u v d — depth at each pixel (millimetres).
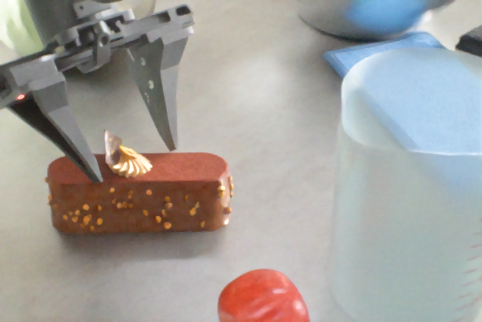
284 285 547
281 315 533
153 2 831
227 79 841
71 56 631
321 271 642
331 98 821
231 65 861
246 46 890
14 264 637
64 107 611
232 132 774
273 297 540
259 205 698
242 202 700
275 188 715
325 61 872
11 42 807
